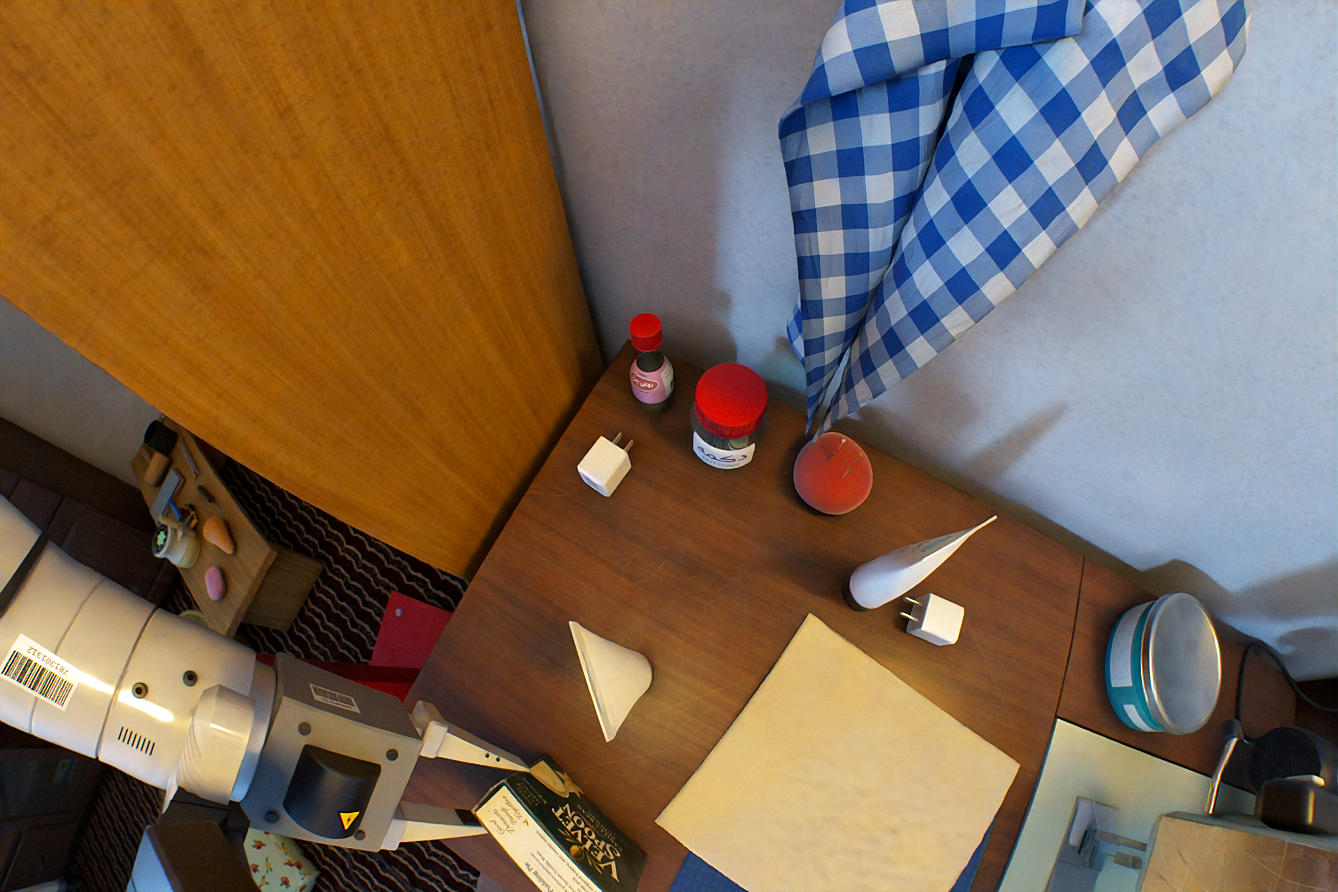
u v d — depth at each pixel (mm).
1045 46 87
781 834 271
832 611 346
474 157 245
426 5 158
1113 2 65
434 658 335
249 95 112
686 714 317
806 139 162
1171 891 125
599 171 320
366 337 234
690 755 303
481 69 212
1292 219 90
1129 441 249
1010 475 359
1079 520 345
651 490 395
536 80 266
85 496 718
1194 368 177
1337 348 100
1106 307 196
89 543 715
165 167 95
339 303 207
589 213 366
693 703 320
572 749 306
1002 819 259
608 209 352
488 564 370
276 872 665
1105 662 300
